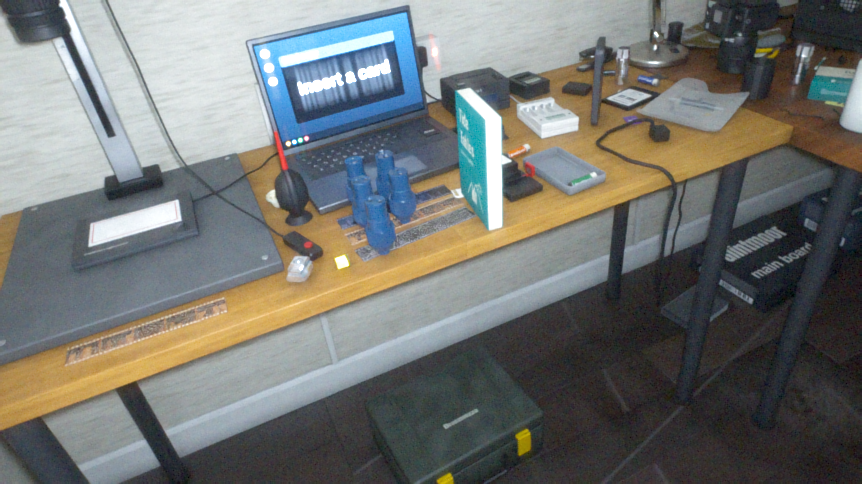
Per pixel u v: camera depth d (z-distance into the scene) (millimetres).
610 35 1407
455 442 1252
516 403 1322
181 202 925
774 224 1904
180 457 1453
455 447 1242
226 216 904
